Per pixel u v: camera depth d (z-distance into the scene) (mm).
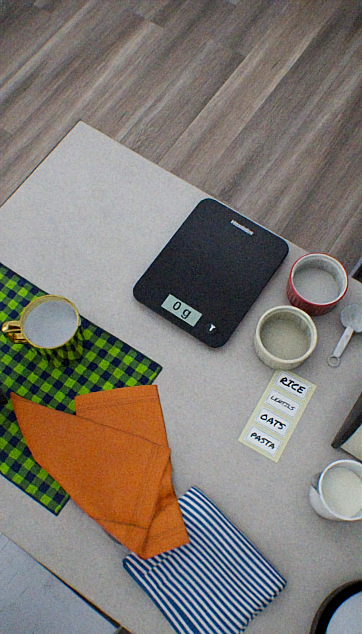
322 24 2369
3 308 950
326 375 918
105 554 826
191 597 804
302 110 2222
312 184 2110
